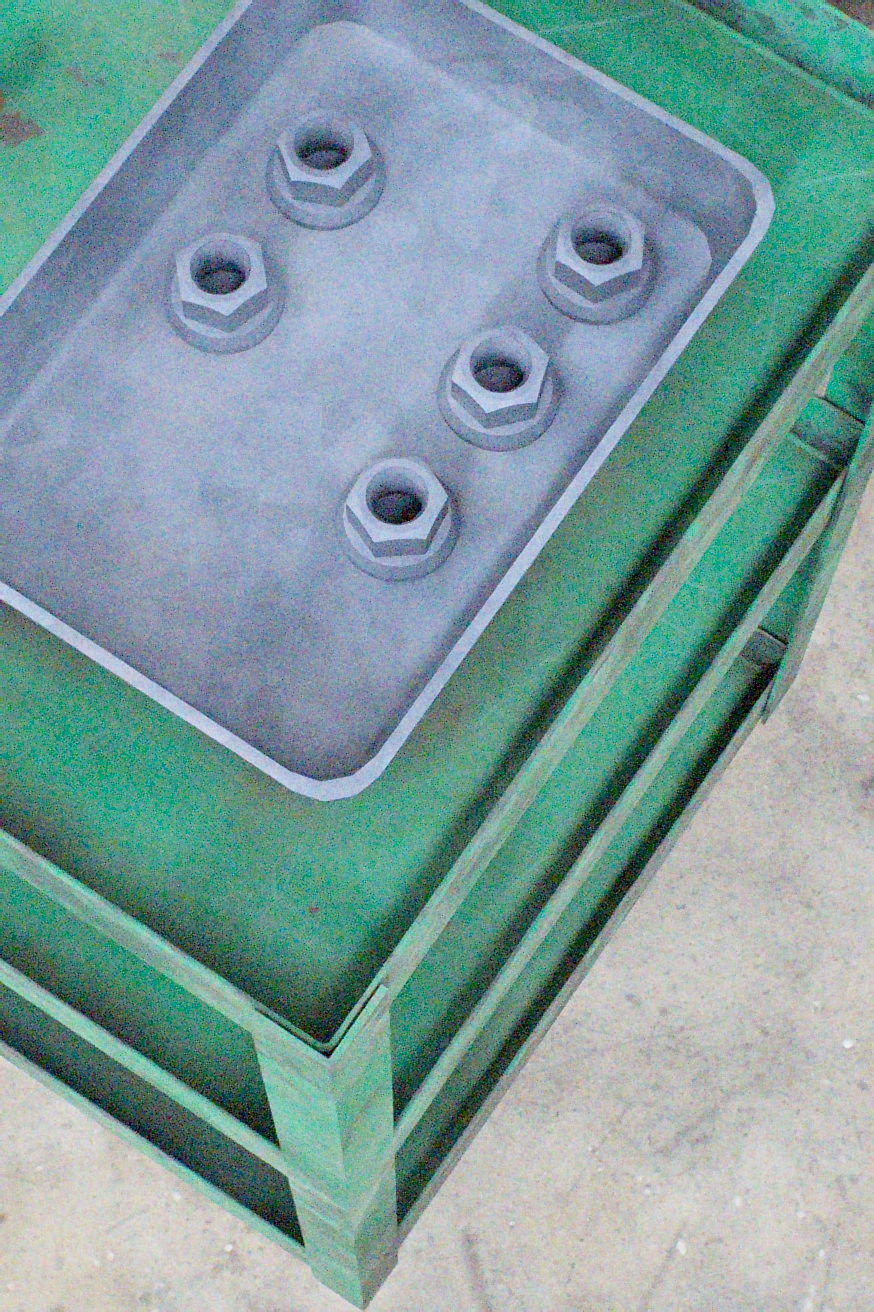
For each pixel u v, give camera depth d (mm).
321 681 1210
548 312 1258
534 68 1253
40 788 1201
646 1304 1954
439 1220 1970
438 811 1199
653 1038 2006
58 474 1236
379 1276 1776
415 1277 1959
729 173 1232
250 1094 1512
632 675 1578
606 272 1229
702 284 1258
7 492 1233
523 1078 1998
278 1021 1117
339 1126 1218
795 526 1602
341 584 1222
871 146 1286
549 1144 1985
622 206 1272
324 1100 1178
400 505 1232
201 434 1241
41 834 1195
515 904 1542
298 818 1198
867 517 2115
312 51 1293
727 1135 1987
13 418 1242
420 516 1198
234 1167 1846
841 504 1578
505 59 1259
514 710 1211
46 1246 1964
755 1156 1983
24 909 1540
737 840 2046
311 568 1224
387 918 1186
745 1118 1991
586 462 1189
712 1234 1968
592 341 1254
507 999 1878
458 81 1286
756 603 1530
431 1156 1849
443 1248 1965
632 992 2015
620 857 1905
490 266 1264
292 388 1247
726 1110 1992
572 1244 1966
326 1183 1396
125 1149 1983
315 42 1294
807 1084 1997
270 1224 1781
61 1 1305
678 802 1915
